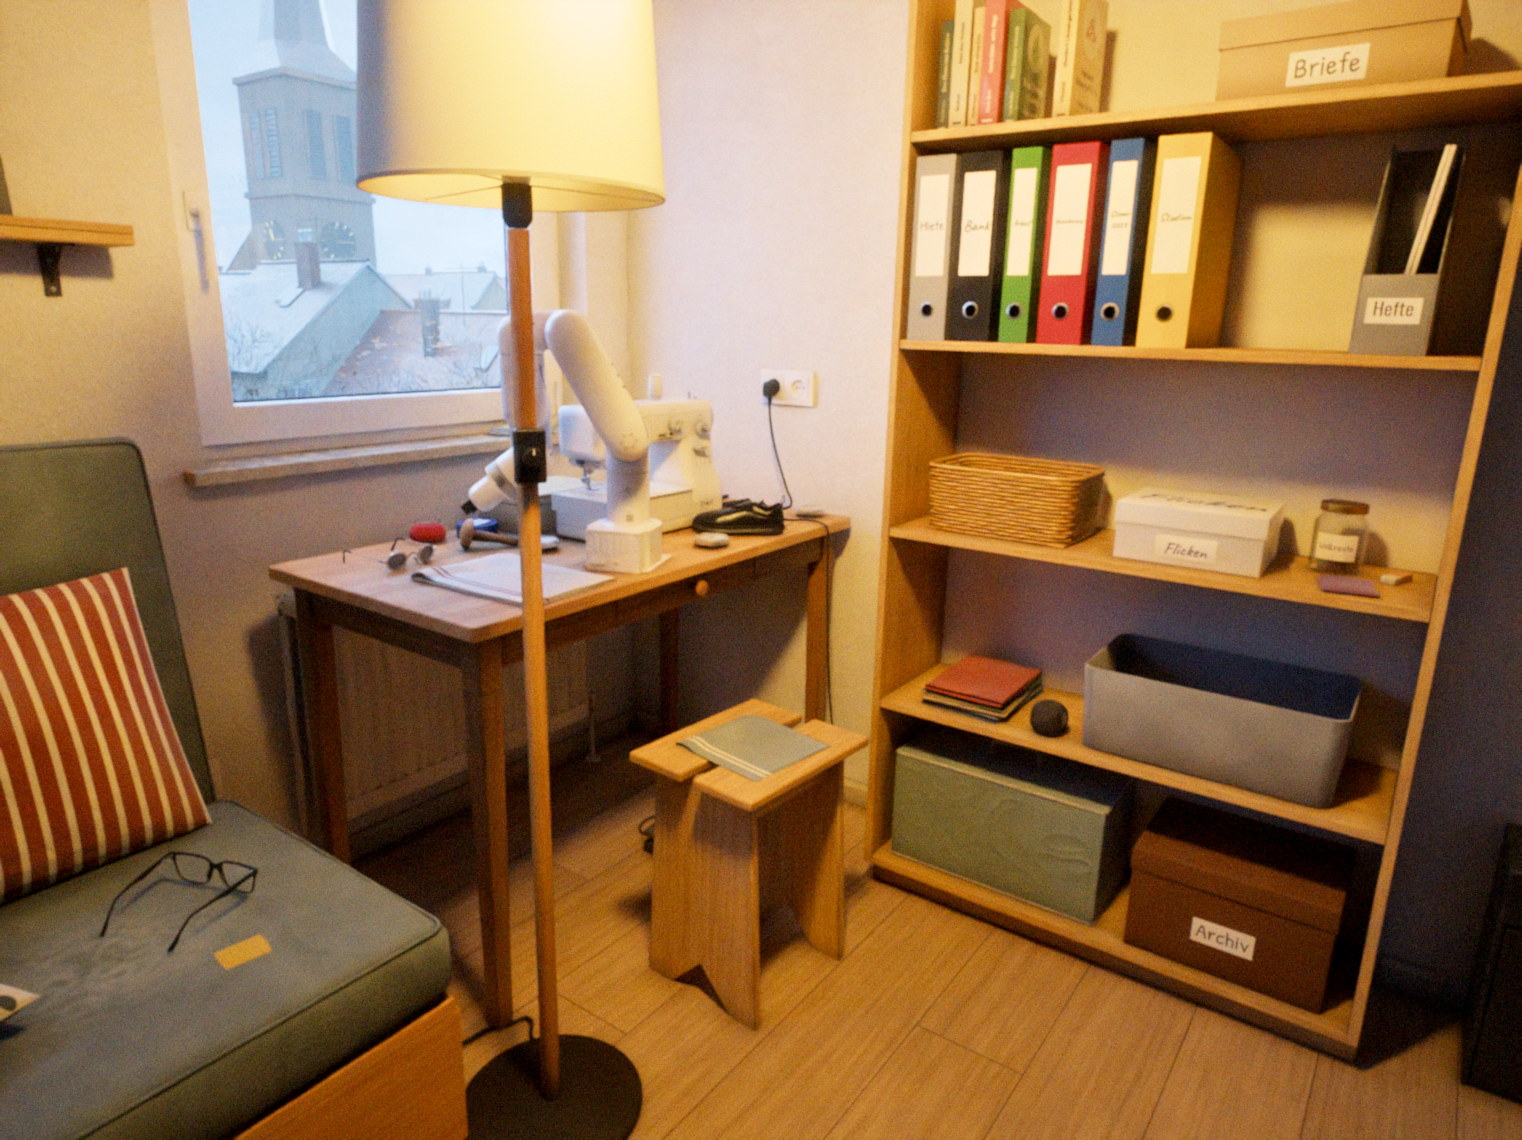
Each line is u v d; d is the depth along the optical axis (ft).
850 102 6.970
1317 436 5.579
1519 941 4.918
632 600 5.772
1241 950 5.514
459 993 5.738
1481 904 5.621
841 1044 5.396
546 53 3.271
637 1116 4.835
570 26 3.296
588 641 8.805
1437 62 4.303
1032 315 5.532
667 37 7.783
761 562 6.820
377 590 5.285
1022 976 5.990
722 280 7.917
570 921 6.440
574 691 8.298
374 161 3.426
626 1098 4.921
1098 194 5.197
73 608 4.512
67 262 5.117
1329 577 5.092
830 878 6.015
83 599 4.566
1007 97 5.506
